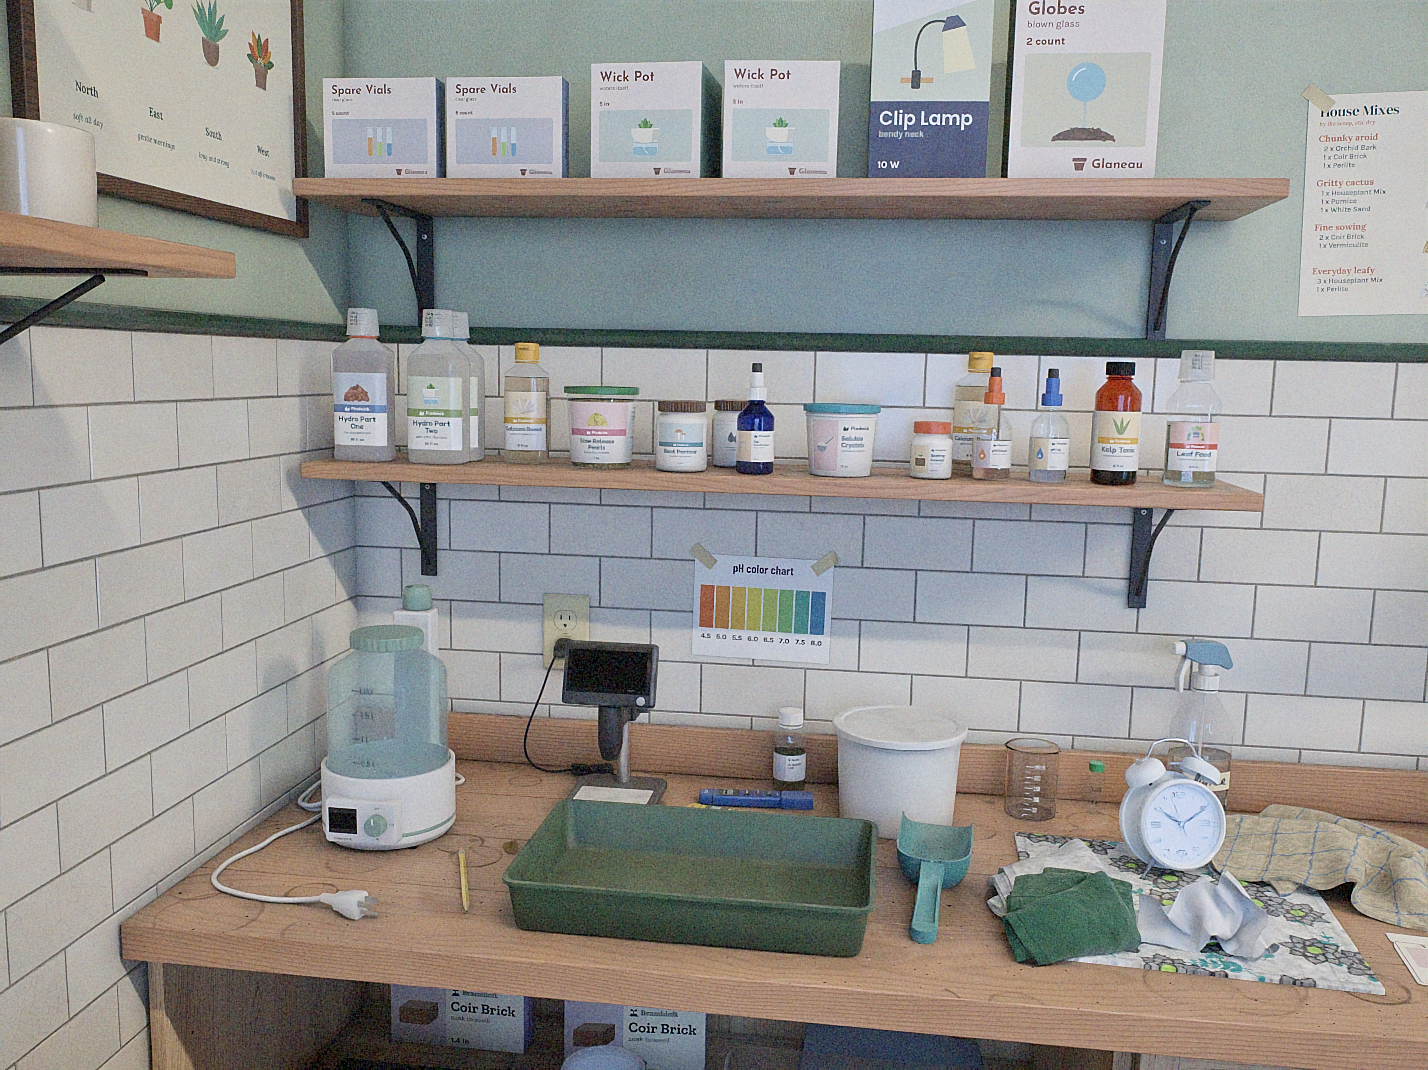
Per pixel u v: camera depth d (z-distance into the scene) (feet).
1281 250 5.217
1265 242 5.221
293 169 5.188
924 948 4.125
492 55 5.566
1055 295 5.370
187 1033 4.506
